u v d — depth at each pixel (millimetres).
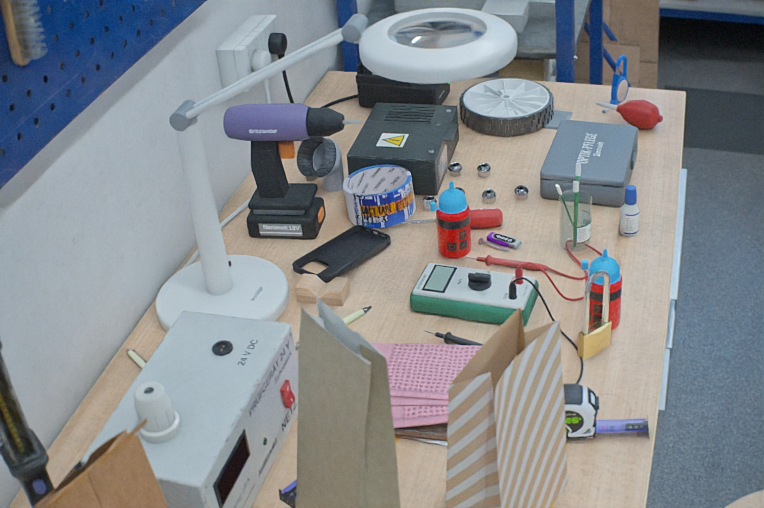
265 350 1216
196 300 1491
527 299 1413
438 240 1563
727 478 2271
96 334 1398
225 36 1702
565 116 1917
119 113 1403
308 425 1057
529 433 1055
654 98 1960
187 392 1163
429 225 1649
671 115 1896
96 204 1369
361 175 1696
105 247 1403
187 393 1162
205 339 1242
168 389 1170
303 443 1079
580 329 1399
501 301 1409
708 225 3142
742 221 3144
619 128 1762
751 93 3884
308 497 1104
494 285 1441
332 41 1209
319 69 2149
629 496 1139
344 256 1584
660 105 1933
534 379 1037
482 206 1682
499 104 1903
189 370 1196
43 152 1235
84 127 1320
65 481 901
